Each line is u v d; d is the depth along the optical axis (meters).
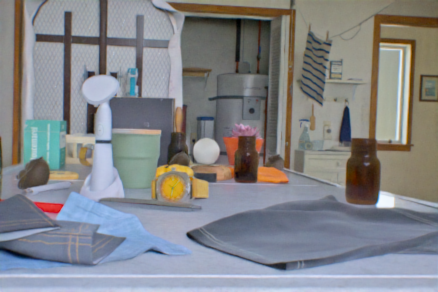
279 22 4.881
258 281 0.394
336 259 0.438
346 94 5.147
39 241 0.408
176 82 1.749
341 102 5.145
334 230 0.554
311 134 5.127
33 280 0.378
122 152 0.905
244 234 0.521
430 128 6.628
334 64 5.036
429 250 0.498
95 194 0.755
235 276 0.404
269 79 5.103
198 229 0.522
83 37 1.728
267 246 0.491
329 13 5.093
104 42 1.694
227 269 0.420
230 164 1.637
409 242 0.492
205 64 5.834
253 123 5.296
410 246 0.492
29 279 0.380
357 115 5.169
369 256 0.467
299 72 5.087
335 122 5.148
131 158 0.905
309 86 4.322
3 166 1.826
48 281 0.377
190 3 4.929
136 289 0.369
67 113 1.745
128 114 1.449
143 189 0.919
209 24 5.820
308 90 4.325
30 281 0.376
